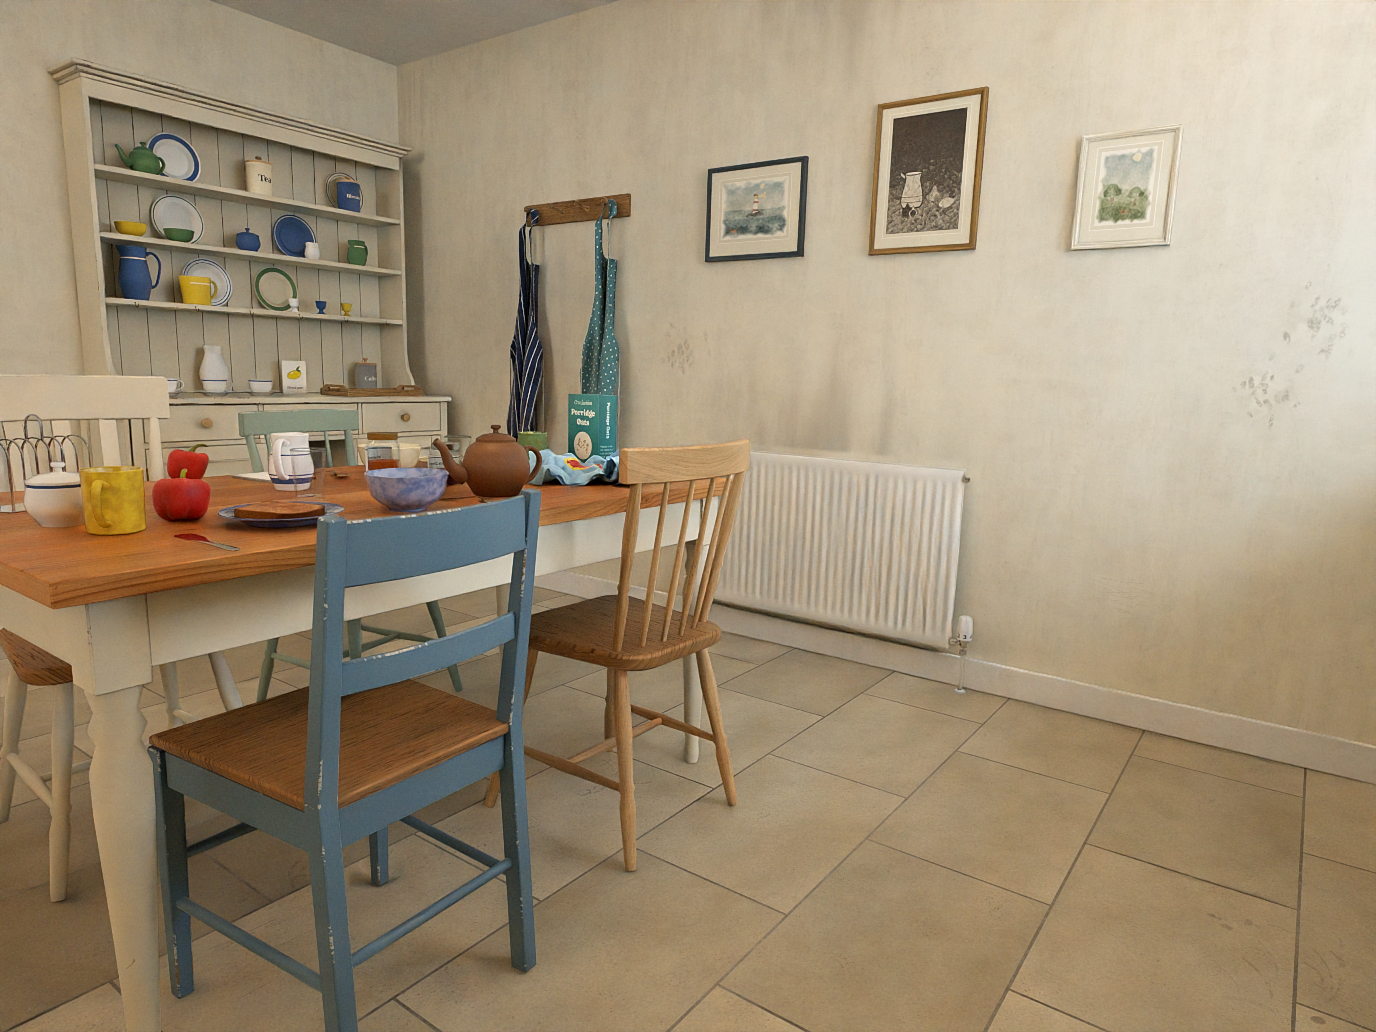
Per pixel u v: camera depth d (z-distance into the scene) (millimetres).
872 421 3024
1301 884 1826
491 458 1753
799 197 3066
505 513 1289
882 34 2838
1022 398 2718
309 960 1500
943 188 2767
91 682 1098
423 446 4127
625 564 1718
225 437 3373
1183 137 2384
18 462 1850
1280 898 1770
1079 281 2581
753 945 1575
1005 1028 1391
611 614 2064
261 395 3553
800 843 1924
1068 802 2149
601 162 3591
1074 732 2583
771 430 3268
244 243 3626
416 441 4092
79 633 1102
